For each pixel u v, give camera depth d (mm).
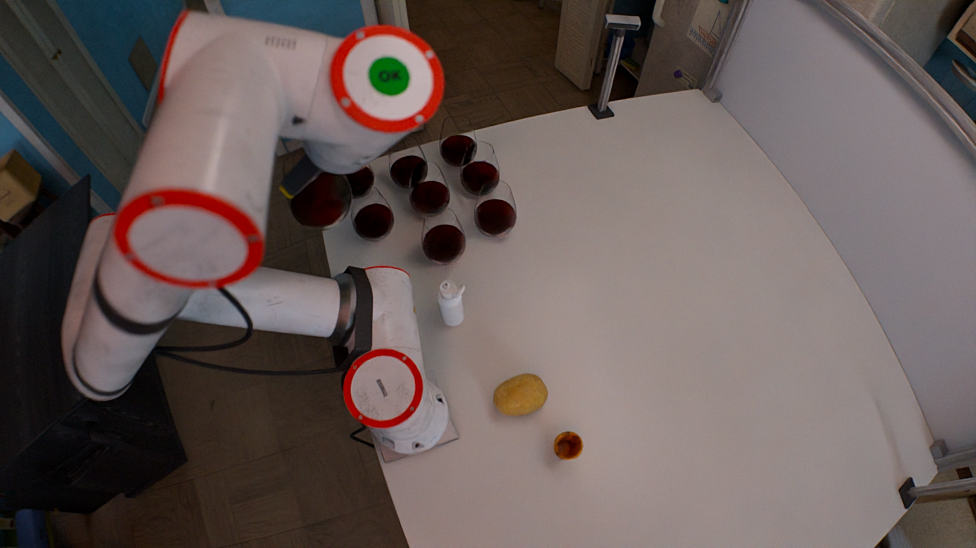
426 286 906
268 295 532
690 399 797
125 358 264
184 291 219
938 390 693
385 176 1044
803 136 954
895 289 795
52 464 821
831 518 661
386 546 1320
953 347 638
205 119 162
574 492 722
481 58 2518
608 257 942
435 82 268
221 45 190
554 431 774
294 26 1550
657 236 970
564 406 795
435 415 710
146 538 1232
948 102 487
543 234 967
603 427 776
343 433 1501
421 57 261
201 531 1282
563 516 703
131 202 135
